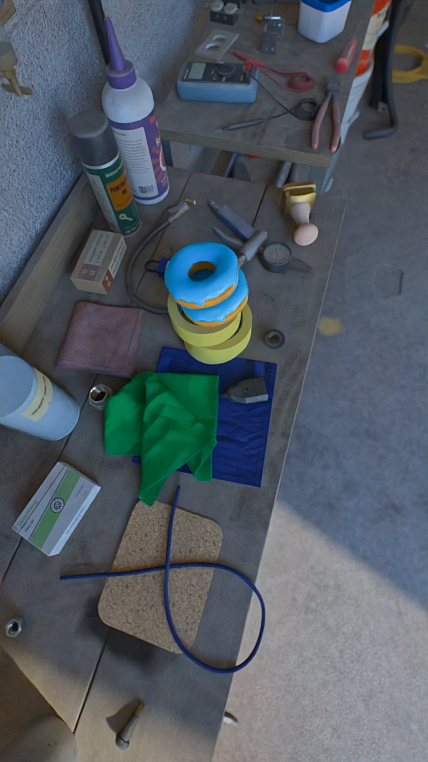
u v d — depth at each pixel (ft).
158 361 1.913
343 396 4.764
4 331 1.820
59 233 2.023
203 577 1.517
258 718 3.566
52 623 1.492
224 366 1.882
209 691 1.379
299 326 1.954
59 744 1.261
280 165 4.063
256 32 2.911
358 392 4.774
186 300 1.397
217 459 1.703
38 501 1.591
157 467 1.660
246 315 1.722
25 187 1.862
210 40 2.874
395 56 7.450
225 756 3.472
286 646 3.774
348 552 4.073
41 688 1.411
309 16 2.693
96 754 1.327
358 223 5.847
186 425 1.721
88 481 1.614
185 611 1.474
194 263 1.483
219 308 1.465
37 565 1.578
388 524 4.159
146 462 1.673
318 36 2.747
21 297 1.871
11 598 1.535
